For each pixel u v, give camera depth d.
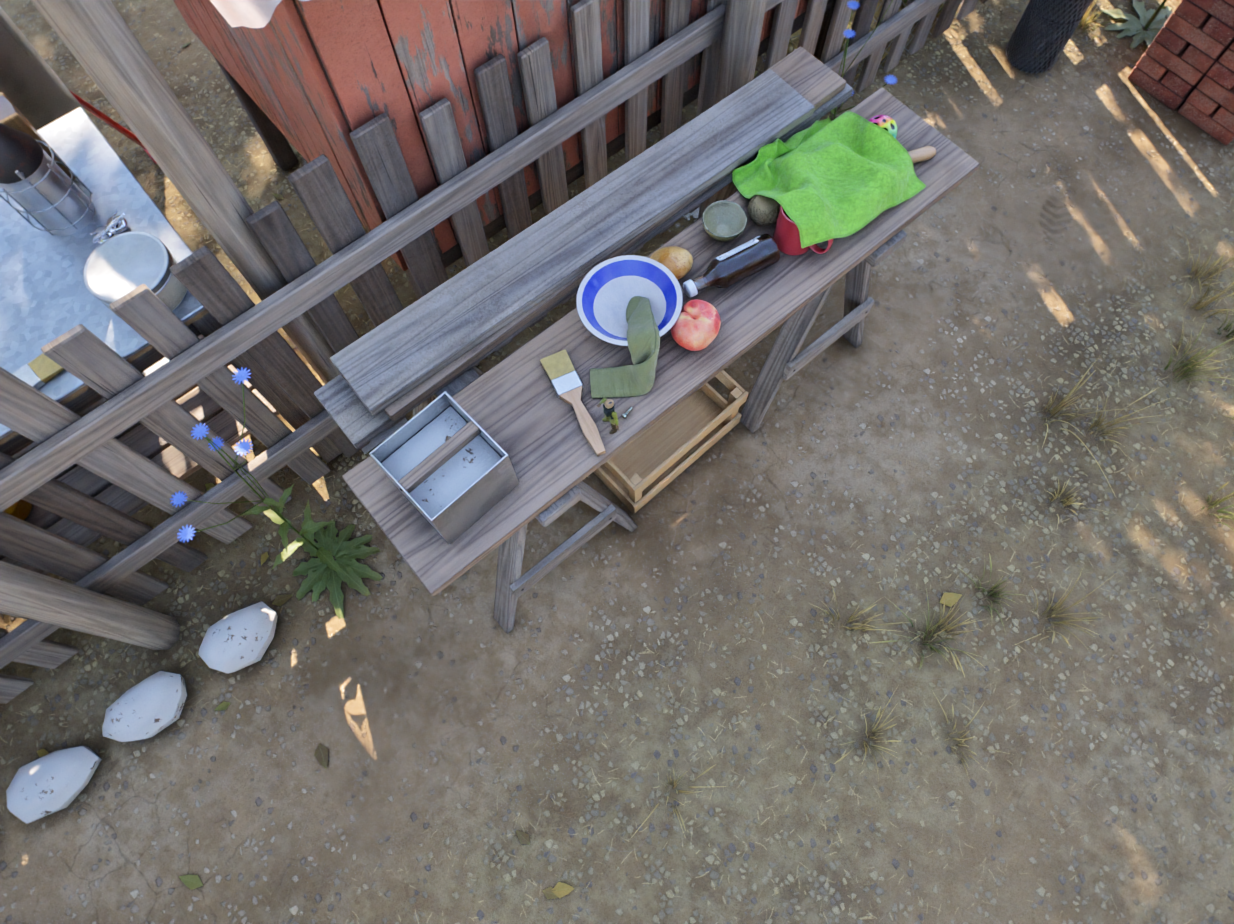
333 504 2.211
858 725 1.982
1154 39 2.777
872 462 2.235
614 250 1.584
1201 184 2.567
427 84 1.487
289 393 1.836
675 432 2.268
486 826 1.910
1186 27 2.494
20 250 1.568
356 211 1.863
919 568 2.124
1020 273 2.454
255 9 1.118
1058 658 2.034
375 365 1.474
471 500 1.328
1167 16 2.679
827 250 1.564
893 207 1.646
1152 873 1.854
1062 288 2.432
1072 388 2.310
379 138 1.467
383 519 1.416
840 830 1.896
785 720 1.988
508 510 1.418
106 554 2.168
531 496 1.427
